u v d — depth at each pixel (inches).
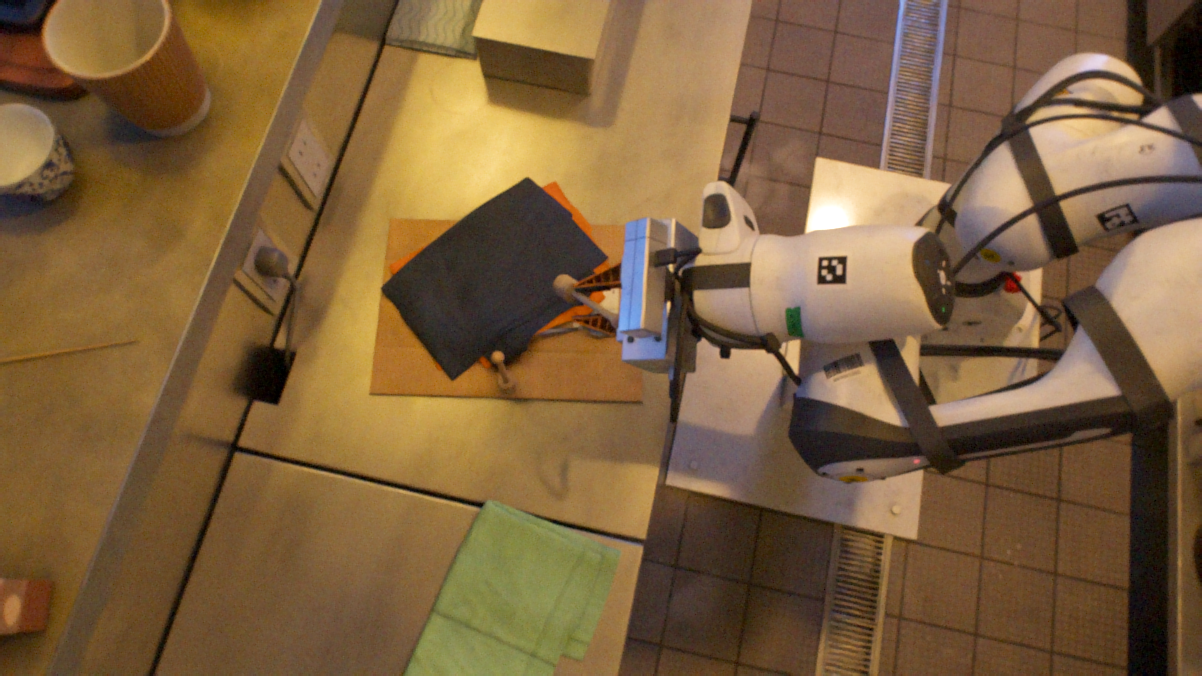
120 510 25.37
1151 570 63.21
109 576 25.51
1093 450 66.17
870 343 24.47
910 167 74.55
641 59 40.02
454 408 34.29
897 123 76.17
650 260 24.18
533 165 38.04
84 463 25.50
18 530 24.81
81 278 27.47
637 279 24.12
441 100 39.08
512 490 33.25
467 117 38.80
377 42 39.41
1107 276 21.57
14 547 24.65
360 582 32.00
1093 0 80.72
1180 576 56.23
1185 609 55.54
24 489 25.21
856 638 63.31
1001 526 64.11
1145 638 61.59
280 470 33.34
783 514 64.21
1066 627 61.77
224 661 30.99
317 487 33.15
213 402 31.24
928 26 79.41
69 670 24.46
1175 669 54.58
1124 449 66.24
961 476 65.32
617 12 40.90
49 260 27.66
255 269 31.65
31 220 28.13
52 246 27.83
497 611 31.46
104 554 25.01
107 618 27.23
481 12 37.06
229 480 33.17
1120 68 30.92
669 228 25.90
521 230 36.41
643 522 32.93
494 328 34.59
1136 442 66.44
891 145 75.07
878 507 63.93
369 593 31.88
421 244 36.48
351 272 36.17
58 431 25.80
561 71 37.86
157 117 27.80
